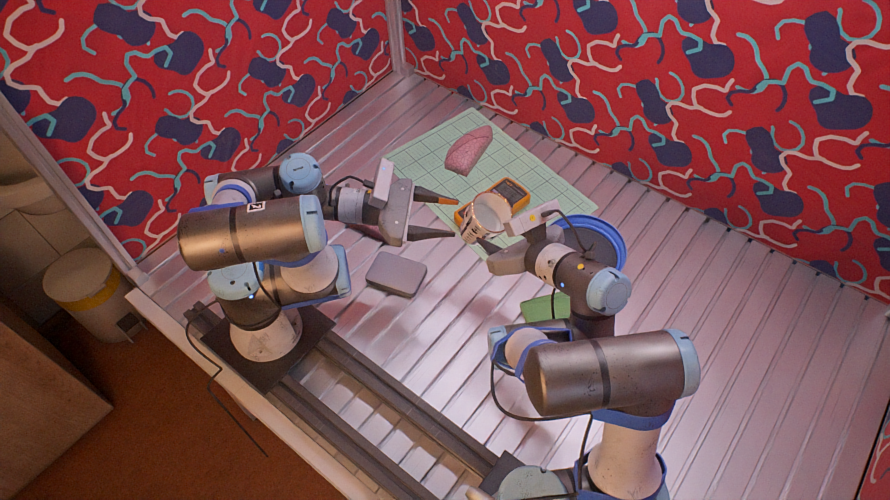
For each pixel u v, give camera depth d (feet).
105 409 5.984
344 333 3.739
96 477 5.885
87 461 5.980
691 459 3.287
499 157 4.646
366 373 3.432
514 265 2.938
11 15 2.753
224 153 4.228
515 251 2.975
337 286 3.109
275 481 5.842
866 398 3.444
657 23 3.528
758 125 3.553
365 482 3.195
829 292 3.879
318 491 5.781
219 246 2.317
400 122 4.915
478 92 4.940
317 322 3.615
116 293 6.338
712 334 3.705
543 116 4.646
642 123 4.085
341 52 4.679
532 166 4.583
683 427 3.355
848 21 2.893
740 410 3.410
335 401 3.471
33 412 5.265
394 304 3.863
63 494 5.792
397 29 4.946
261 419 3.501
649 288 3.914
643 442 2.141
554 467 3.231
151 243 4.104
